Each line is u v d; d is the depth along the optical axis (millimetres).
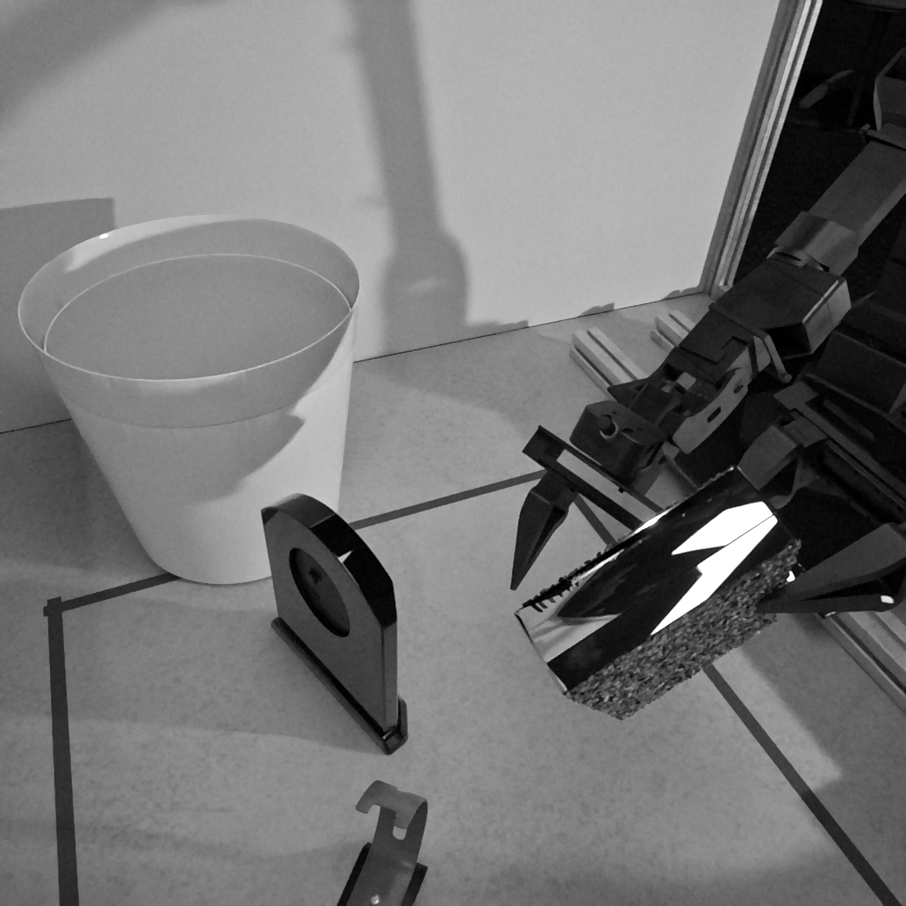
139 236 750
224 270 797
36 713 657
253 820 599
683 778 640
